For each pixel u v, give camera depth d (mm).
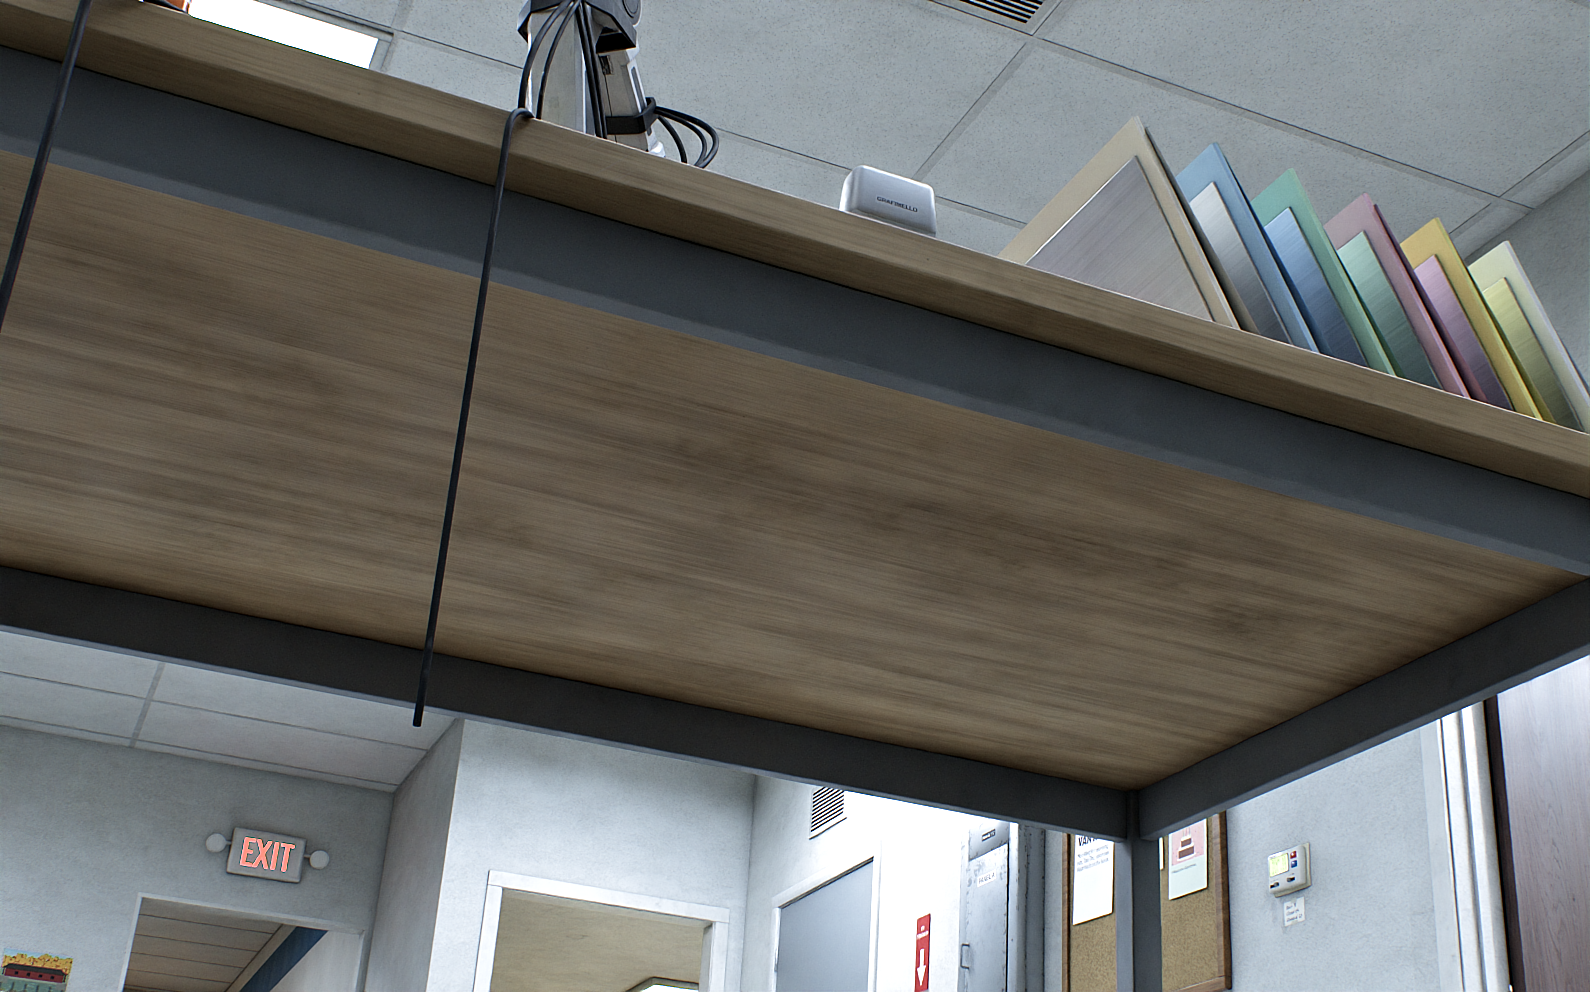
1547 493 1569
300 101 1207
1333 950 4548
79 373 1548
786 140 4400
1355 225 1644
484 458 1642
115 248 1375
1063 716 2132
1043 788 2309
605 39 1786
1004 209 4594
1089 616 1873
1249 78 4106
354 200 1230
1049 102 4219
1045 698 2084
